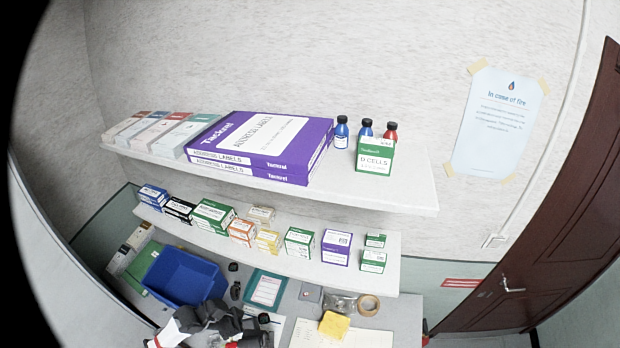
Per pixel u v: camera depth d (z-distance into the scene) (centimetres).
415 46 44.7
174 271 91.4
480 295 91.0
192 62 55.1
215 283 79.2
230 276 97.7
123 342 49.3
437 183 62.6
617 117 36.5
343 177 43.9
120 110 72.1
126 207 101.5
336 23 45.0
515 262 76.5
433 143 56.4
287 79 54.2
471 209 65.4
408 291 98.7
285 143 44.9
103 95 69.6
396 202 38.7
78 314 31.5
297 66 52.0
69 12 35.4
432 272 86.9
